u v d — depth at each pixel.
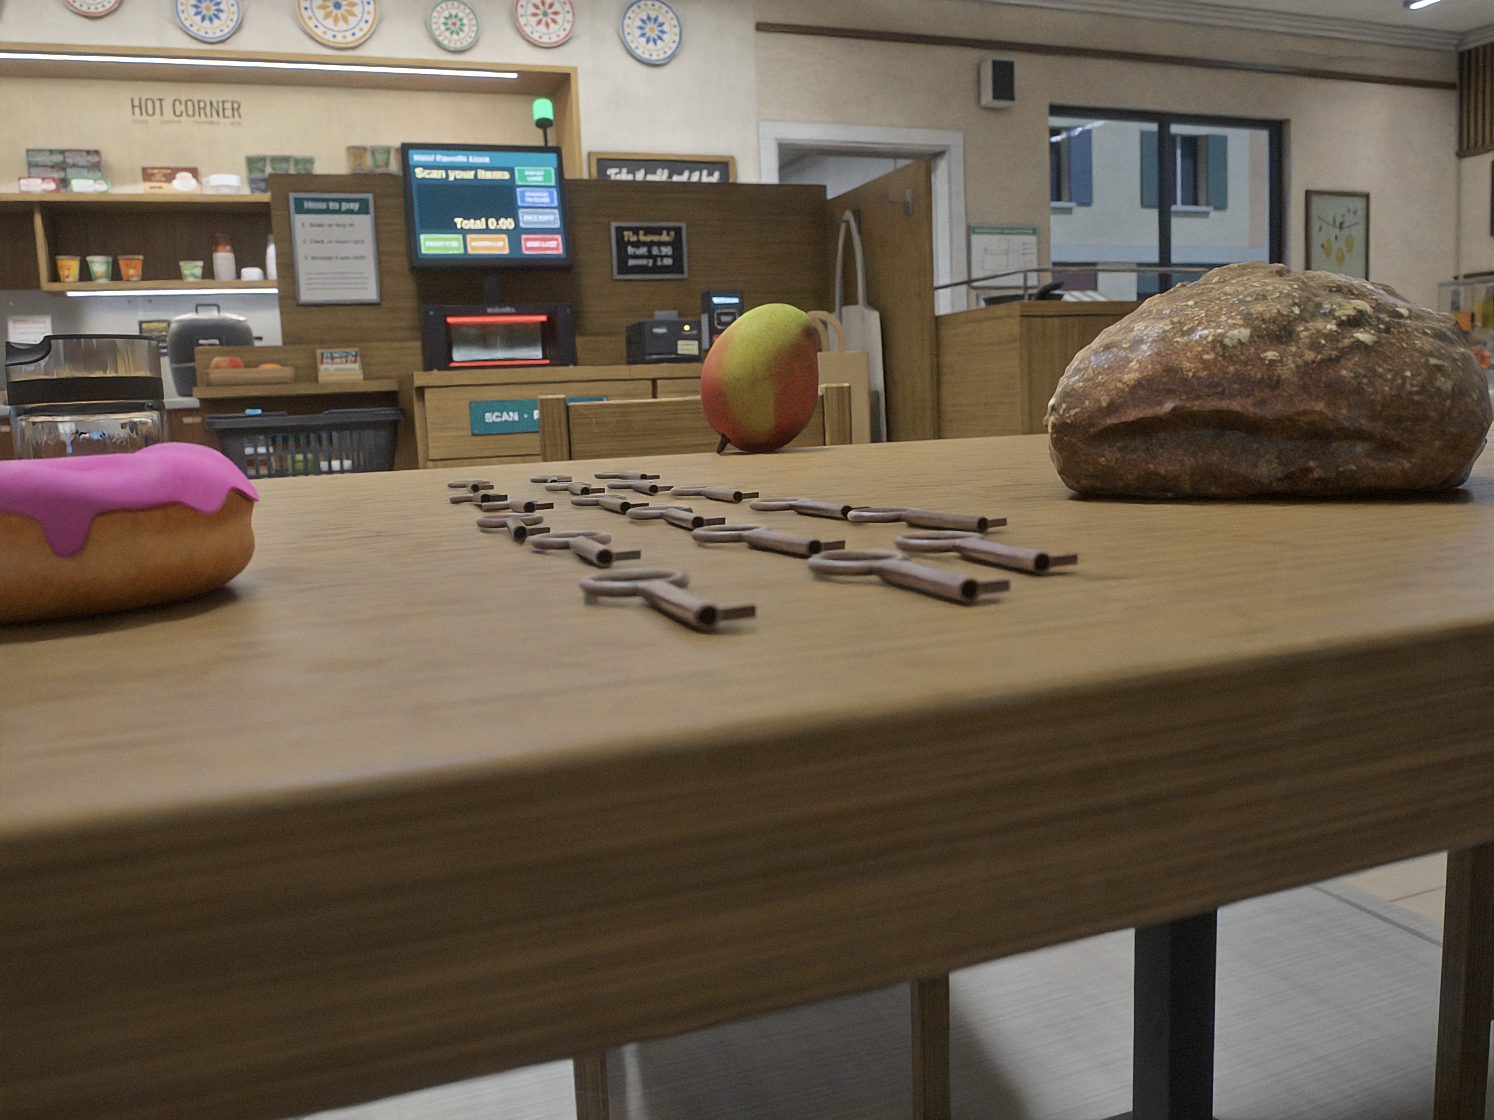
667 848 0.159
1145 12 6.367
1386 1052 1.379
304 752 0.156
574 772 0.154
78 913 0.135
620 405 1.485
